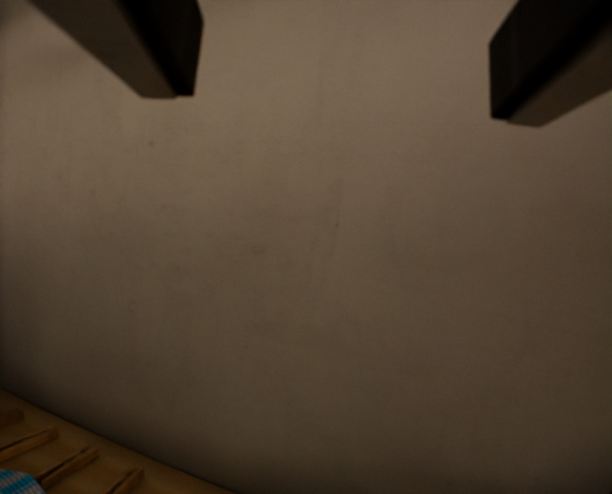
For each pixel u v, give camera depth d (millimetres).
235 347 431
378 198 363
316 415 403
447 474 359
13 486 402
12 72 537
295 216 394
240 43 400
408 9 339
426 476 367
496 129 323
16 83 535
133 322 482
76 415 540
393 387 372
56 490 416
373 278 371
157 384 477
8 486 401
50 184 520
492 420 341
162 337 467
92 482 435
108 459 477
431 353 357
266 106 395
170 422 475
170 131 440
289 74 384
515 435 335
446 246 345
